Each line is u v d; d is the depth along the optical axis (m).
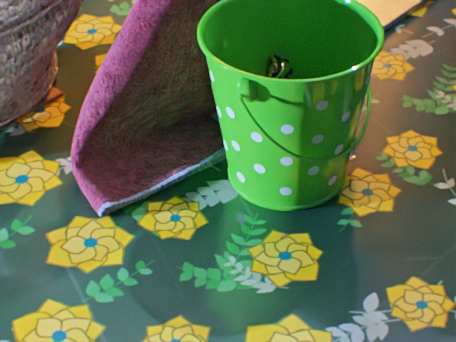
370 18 0.781
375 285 0.746
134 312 0.730
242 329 0.715
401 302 0.732
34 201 0.830
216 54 0.805
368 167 0.857
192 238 0.791
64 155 0.878
